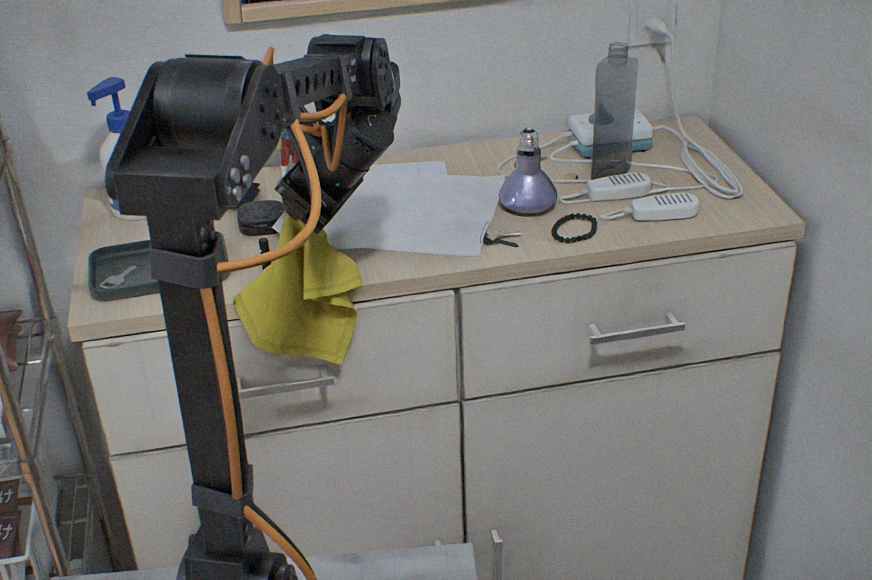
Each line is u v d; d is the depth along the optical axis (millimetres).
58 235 1641
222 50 1545
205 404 792
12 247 1636
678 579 1763
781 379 1643
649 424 1569
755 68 1584
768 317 1510
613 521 1660
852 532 1498
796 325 1572
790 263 1468
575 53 1658
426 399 1462
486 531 1616
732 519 1713
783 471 1680
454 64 1627
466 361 1442
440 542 1608
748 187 1534
